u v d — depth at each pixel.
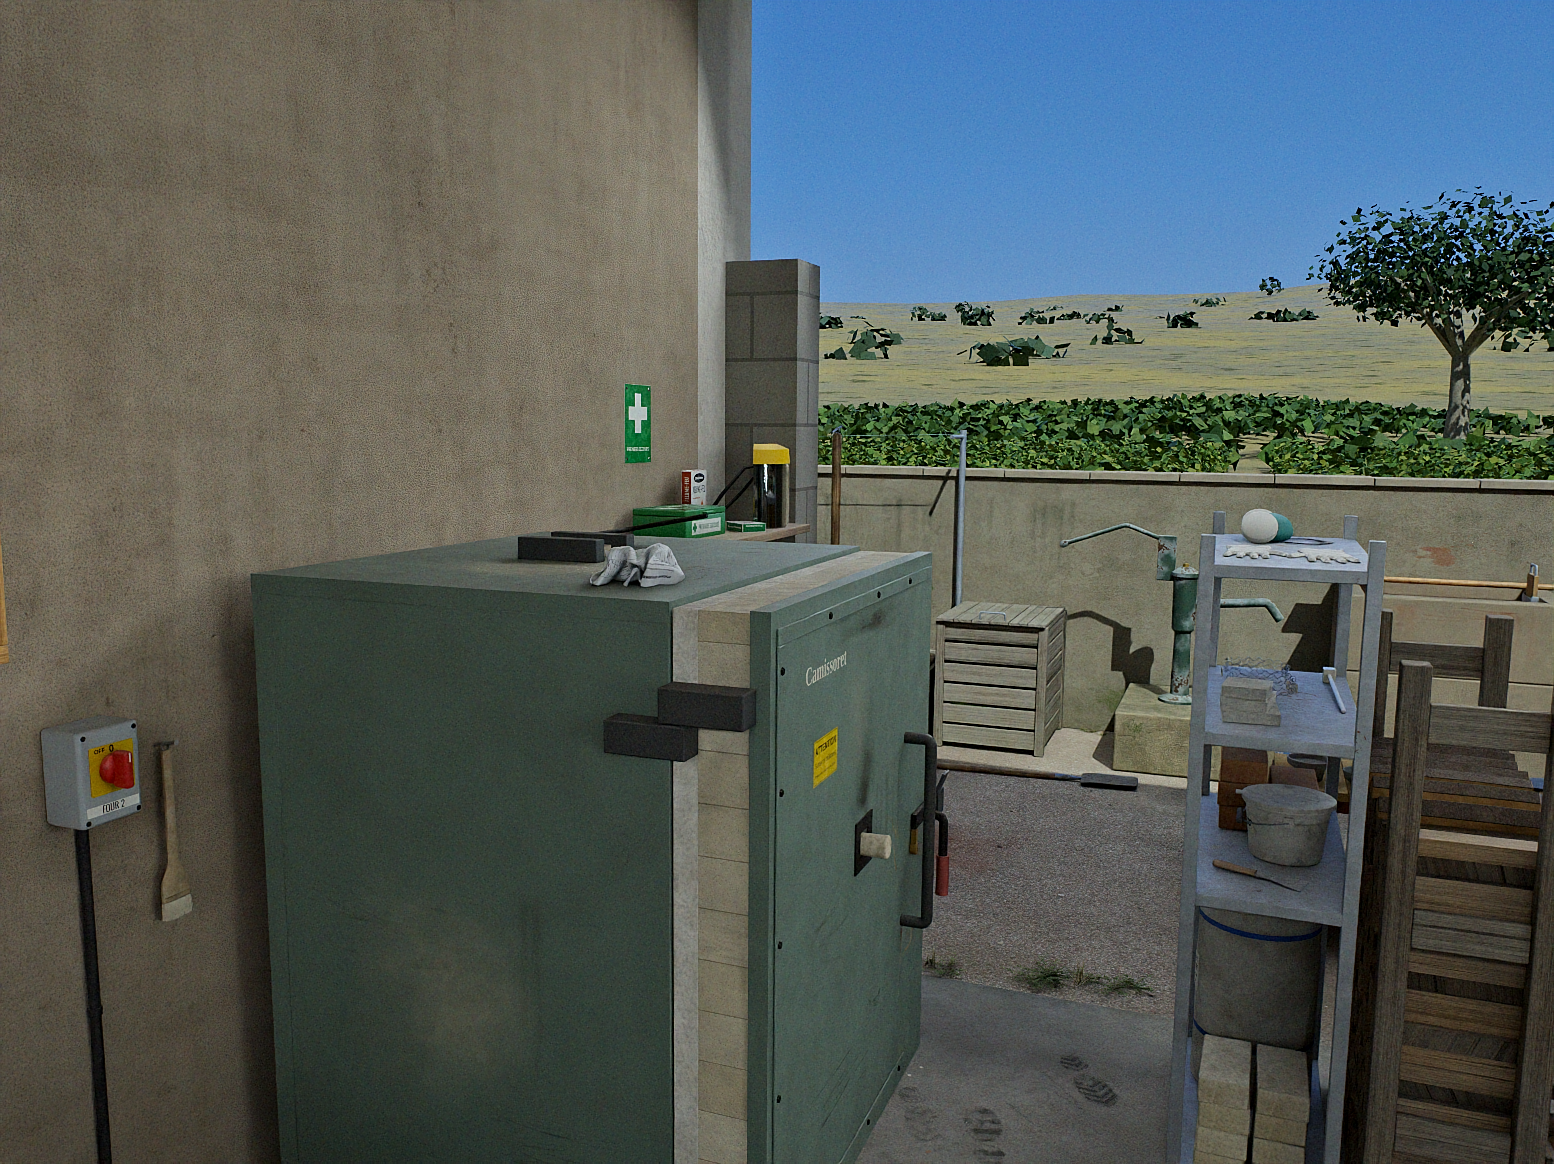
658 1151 1.778
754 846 1.659
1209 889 2.664
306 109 2.106
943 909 4.583
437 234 2.456
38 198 1.658
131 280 1.801
